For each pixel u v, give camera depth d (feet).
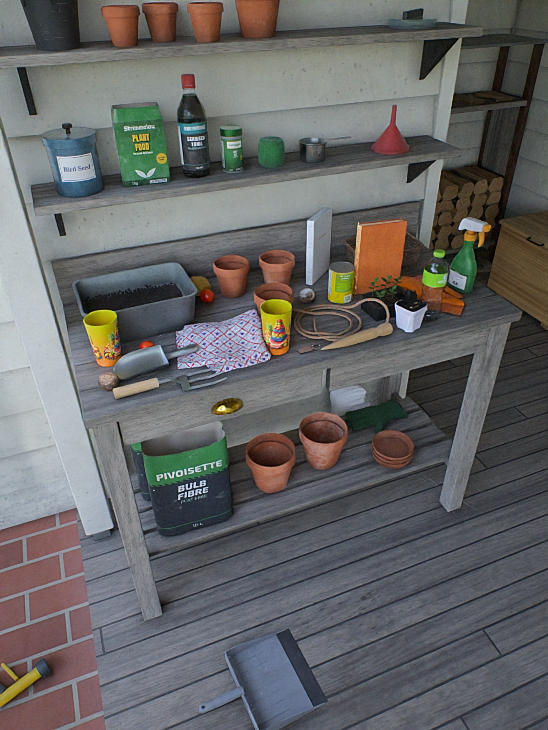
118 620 5.940
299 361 4.737
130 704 5.268
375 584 6.242
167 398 4.360
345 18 5.157
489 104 10.477
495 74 11.322
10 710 5.240
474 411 6.063
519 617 5.910
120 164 4.694
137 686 5.398
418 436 7.015
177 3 4.621
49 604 6.098
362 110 5.737
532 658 5.565
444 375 9.329
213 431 5.683
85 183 4.576
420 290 5.496
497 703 5.235
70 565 6.488
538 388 9.018
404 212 6.453
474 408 6.038
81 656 5.638
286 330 4.691
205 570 6.412
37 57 3.912
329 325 5.194
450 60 5.729
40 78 4.561
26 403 6.098
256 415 7.487
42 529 6.904
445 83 5.847
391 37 4.749
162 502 5.511
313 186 5.982
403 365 5.313
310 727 5.092
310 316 5.328
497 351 5.645
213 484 5.595
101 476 6.528
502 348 5.648
